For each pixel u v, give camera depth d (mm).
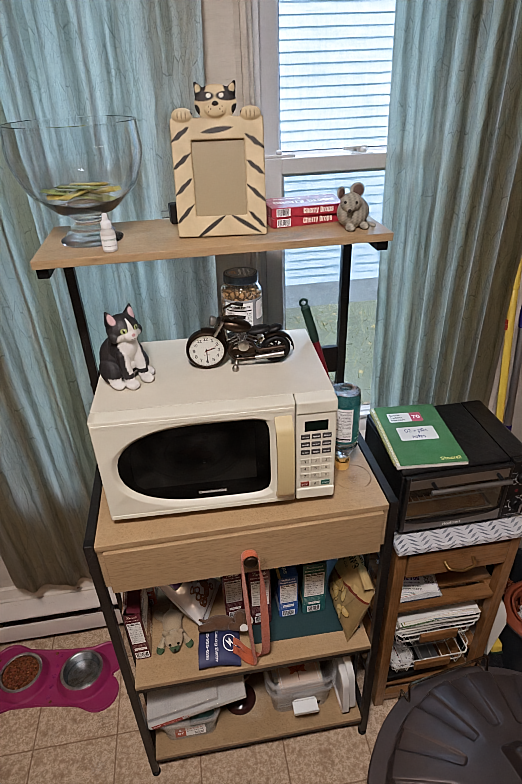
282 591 1360
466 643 1603
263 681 1633
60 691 1713
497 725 911
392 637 1461
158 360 1103
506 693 975
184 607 1363
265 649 1274
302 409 954
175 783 1491
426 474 1178
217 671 1299
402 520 1231
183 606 1363
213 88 895
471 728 913
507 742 882
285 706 1561
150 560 1045
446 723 931
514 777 835
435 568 1321
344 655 1352
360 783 1476
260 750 1555
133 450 973
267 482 1049
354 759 1527
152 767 1482
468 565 1337
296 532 1072
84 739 1597
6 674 1743
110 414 935
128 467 985
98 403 967
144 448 973
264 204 958
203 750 1481
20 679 1726
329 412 970
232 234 974
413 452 1218
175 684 1297
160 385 1015
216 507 1051
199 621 1369
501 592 1433
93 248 943
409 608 1405
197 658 1329
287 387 993
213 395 977
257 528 1056
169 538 1031
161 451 982
